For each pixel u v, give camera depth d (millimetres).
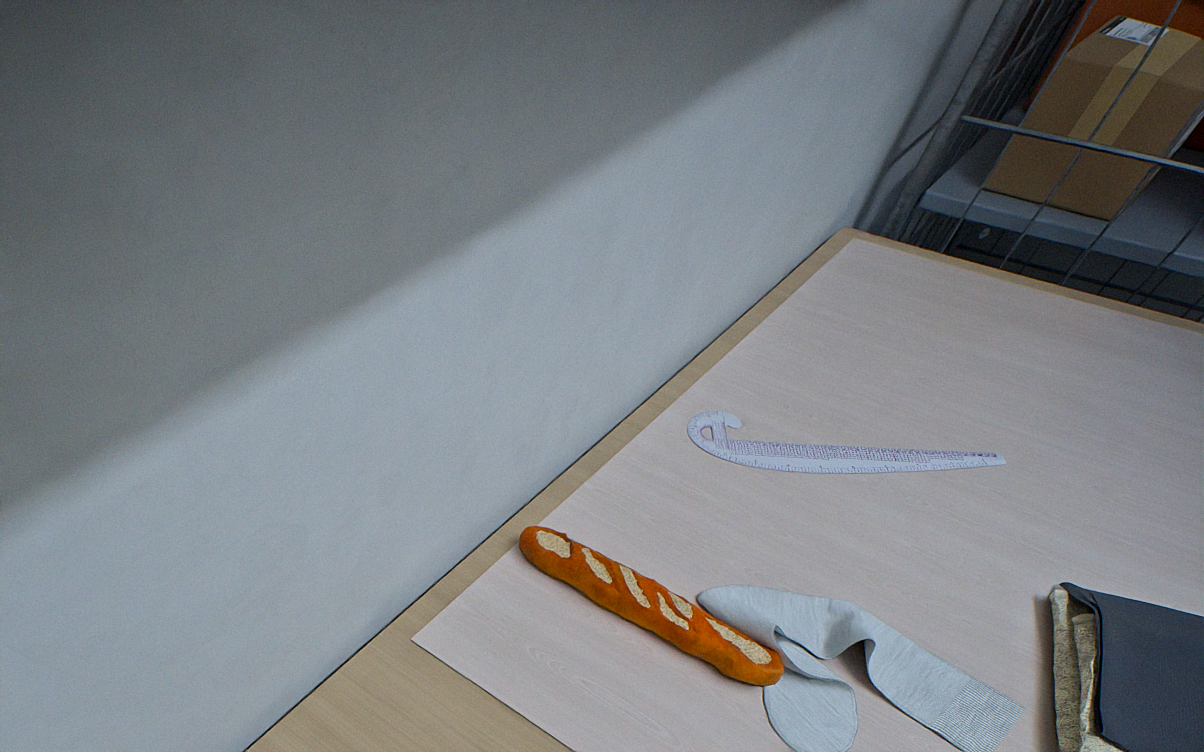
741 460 624
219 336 281
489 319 417
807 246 828
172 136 226
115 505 290
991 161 892
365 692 499
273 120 248
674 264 572
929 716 477
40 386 238
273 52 236
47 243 216
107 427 266
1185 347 703
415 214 324
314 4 238
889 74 706
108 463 276
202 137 233
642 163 448
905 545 568
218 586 370
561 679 500
